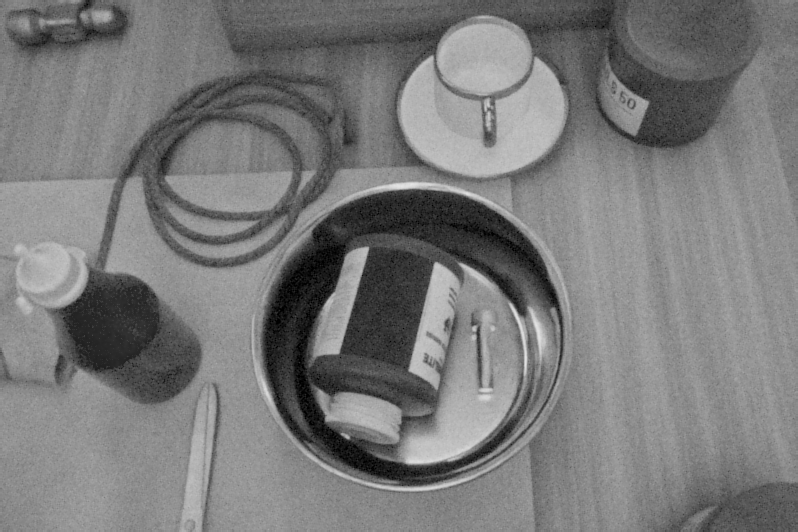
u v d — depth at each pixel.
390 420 0.463
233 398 0.542
